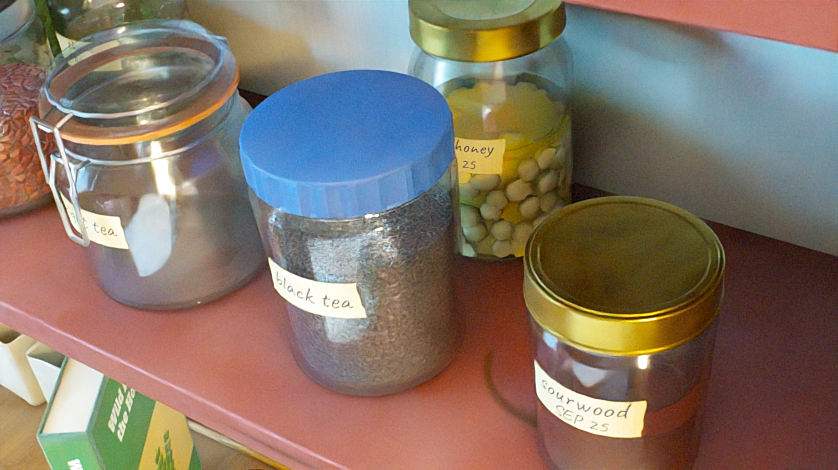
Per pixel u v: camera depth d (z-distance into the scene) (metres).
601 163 0.566
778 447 0.428
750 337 0.478
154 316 0.531
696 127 0.519
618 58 0.522
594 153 0.565
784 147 0.498
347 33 0.620
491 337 0.495
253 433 0.471
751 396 0.451
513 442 0.444
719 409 0.447
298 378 0.487
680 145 0.531
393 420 0.461
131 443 0.758
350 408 0.469
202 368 0.498
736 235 0.535
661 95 0.520
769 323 0.484
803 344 0.471
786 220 0.520
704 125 0.516
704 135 0.519
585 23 0.522
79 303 0.545
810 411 0.441
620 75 0.527
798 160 0.498
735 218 0.537
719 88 0.500
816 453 0.424
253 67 0.686
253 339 0.511
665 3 0.234
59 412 0.698
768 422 0.439
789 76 0.476
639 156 0.549
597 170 0.571
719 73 0.495
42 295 0.554
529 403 0.460
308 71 0.658
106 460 0.706
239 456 0.948
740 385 0.456
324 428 0.461
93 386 0.714
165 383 0.494
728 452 0.429
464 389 0.471
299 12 0.633
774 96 0.486
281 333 0.512
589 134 0.560
